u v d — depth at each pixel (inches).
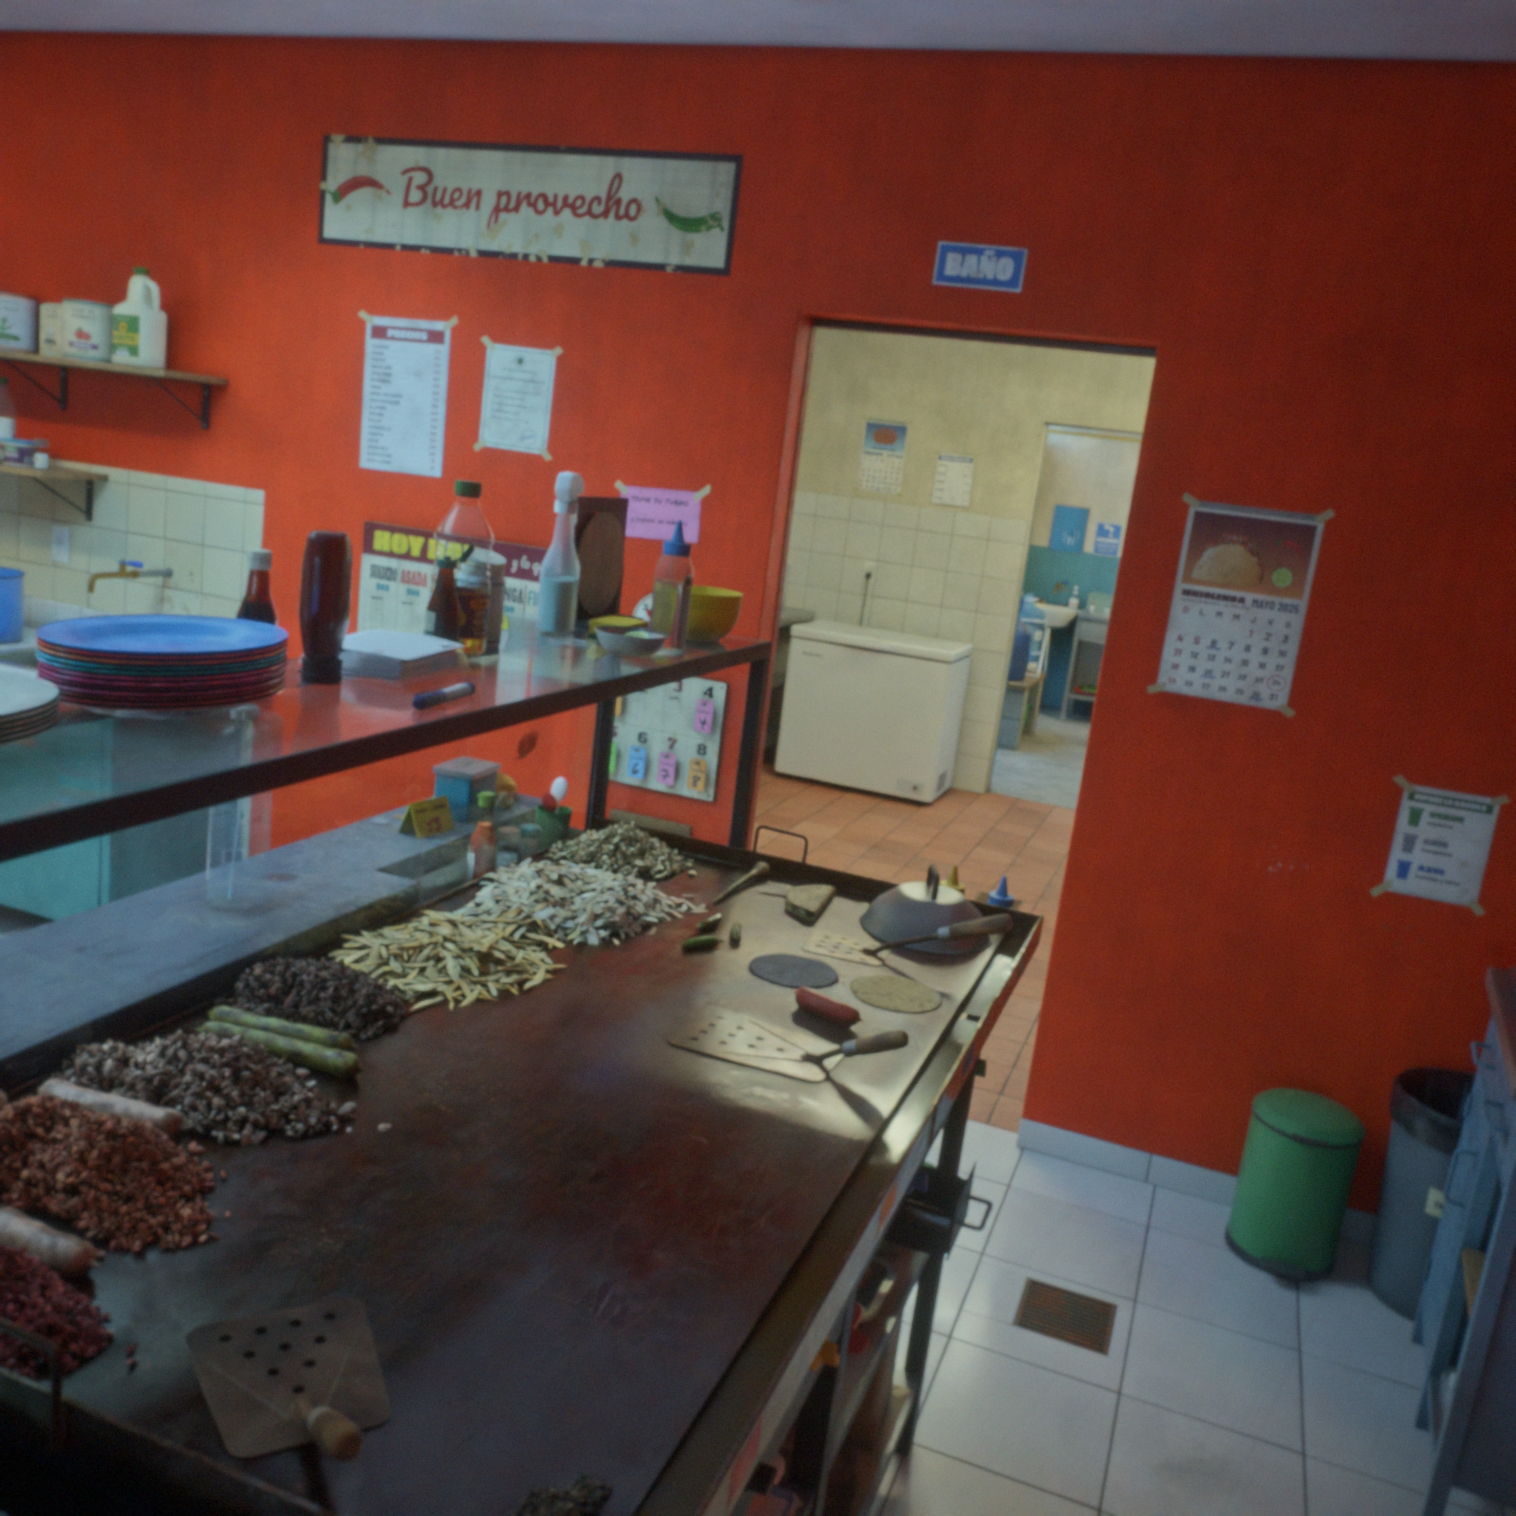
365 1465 36.91
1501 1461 91.99
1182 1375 108.31
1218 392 124.77
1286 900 129.54
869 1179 55.99
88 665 47.14
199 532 167.46
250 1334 41.34
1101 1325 113.95
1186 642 129.06
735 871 93.89
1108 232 125.95
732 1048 65.52
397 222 151.49
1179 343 125.28
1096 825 134.73
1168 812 132.11
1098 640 410.32
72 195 166.48
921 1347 95.38
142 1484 35.55
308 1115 53.63
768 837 248.49
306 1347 41.08
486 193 147.19
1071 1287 118.52
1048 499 428.44
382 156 150.88
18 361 173.43
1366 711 124.54
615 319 144.24
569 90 142.11
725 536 143.67
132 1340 40.60
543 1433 38.91
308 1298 43.50
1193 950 133.30
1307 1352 113.41
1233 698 128.34
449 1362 41.36
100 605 174.74
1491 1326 90.50
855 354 300.18
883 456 301.23
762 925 83.68
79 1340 39.76
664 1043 65.38
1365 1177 130.92
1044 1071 140.48
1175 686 130.03
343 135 152.17
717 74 136.41
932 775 282.85
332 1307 43.07
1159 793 132.13
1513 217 114.68
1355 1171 131.16
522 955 73.31
